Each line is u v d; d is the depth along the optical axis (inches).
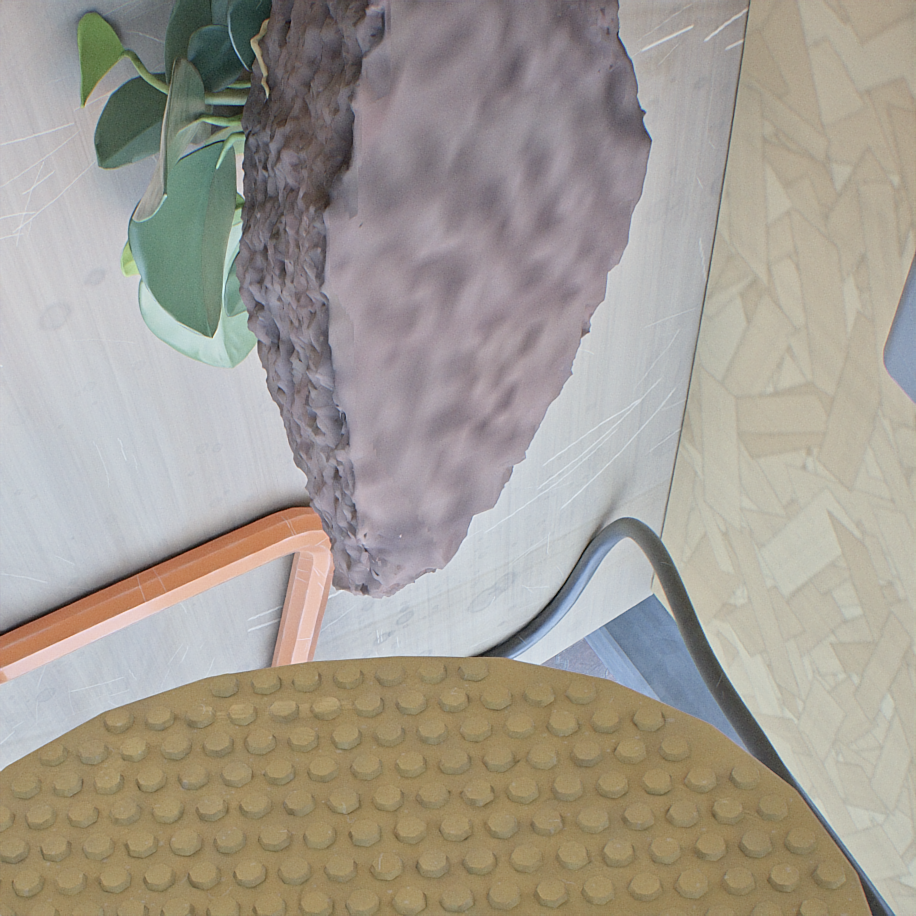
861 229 16.01
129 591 18.01
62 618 17.79
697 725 6.68
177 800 6.76
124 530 17.47
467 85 9.14
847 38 14.21
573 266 10.33
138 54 11.98
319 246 9.49
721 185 18.07
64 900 6.53
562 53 9.32
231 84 11.84
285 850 6.55
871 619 20.80
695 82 16.08
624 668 30.05
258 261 10.90
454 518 11.14
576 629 27.29
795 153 16.27
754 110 16.47
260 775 6.83
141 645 19.72
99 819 6.79
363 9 8.79
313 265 9.64
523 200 9.83
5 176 12.33
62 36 11.43
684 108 16.39
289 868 6.44
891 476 18.34
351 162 9.13
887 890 25.10
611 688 6.89
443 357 10.27
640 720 6.71
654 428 22.51
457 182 9.52
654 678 29.62
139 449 16.40
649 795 6.47
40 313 13.91
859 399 18.04
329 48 9.29
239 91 11.23
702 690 29.45
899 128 14.36
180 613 19.60
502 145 9.51
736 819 6.31
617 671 30.51
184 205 11.51
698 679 29.53
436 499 10.96
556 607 25.46
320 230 9.42
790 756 25.94
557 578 25.04
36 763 7.05
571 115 9.61
